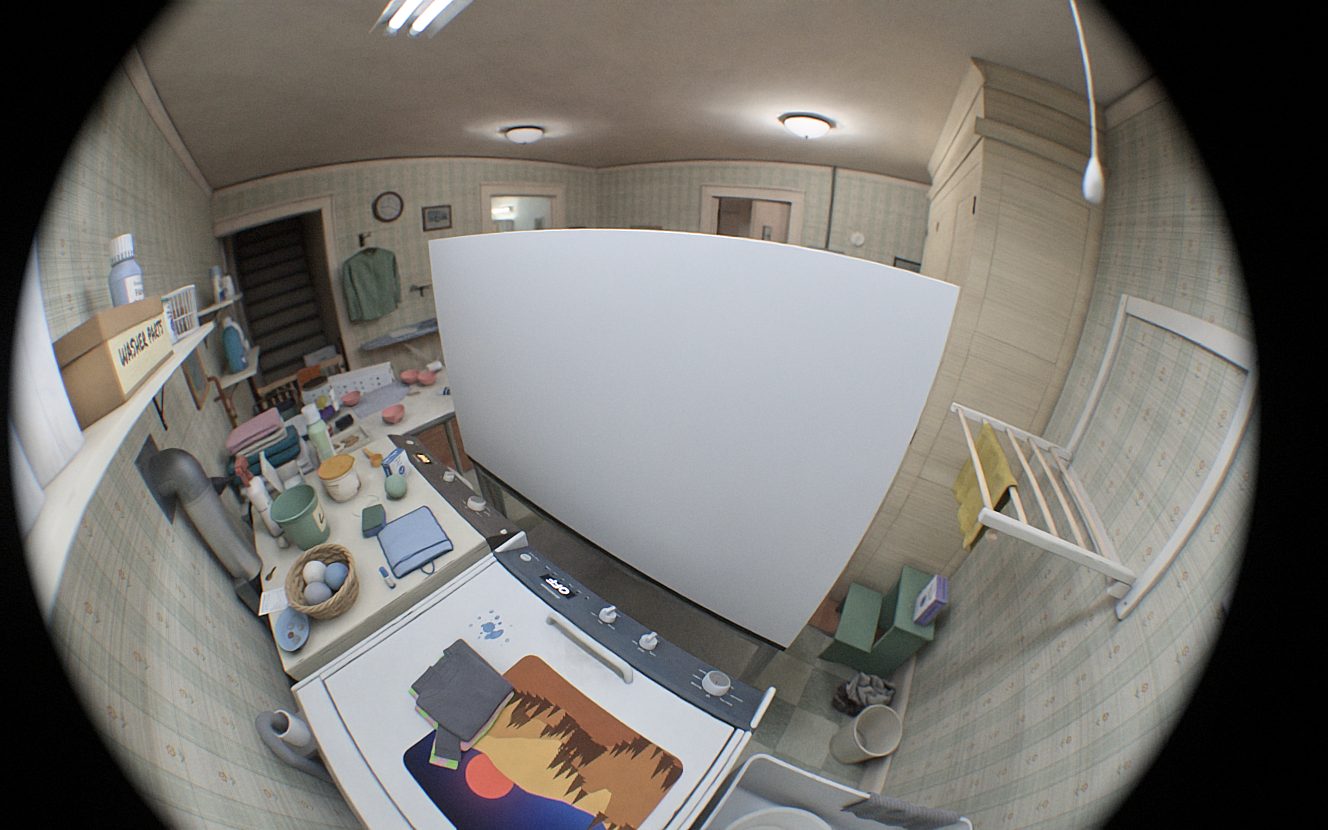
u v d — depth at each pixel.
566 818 0.317
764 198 3.087
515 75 1.165
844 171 2.508
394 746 0.365
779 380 0.492
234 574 0.505
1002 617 0.649
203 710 0.158
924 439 1.104
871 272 0.359
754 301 0.469
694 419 0.611
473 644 0.582
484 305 0.862
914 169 1.863
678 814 0.331
